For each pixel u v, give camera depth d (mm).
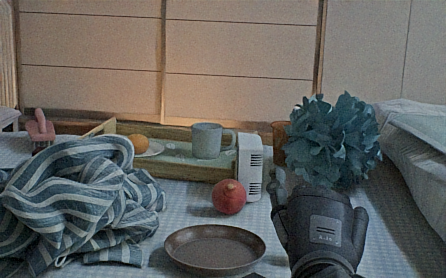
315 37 3440
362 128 1492
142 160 1592
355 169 1471
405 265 1213
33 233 1140
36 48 3603
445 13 3341
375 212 1442
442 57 3401
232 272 1126
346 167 1508
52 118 3682
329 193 782
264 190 1542
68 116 3692
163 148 1725
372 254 1251
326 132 1468
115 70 3602
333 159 1469
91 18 3535
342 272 633
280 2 3405
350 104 1534
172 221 1356
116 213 1169
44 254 1104
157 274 1142
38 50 3605
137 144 1687
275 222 785
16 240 1122
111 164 1207
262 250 1199
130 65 3588
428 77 3435
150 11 3500
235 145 1818
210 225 1276
